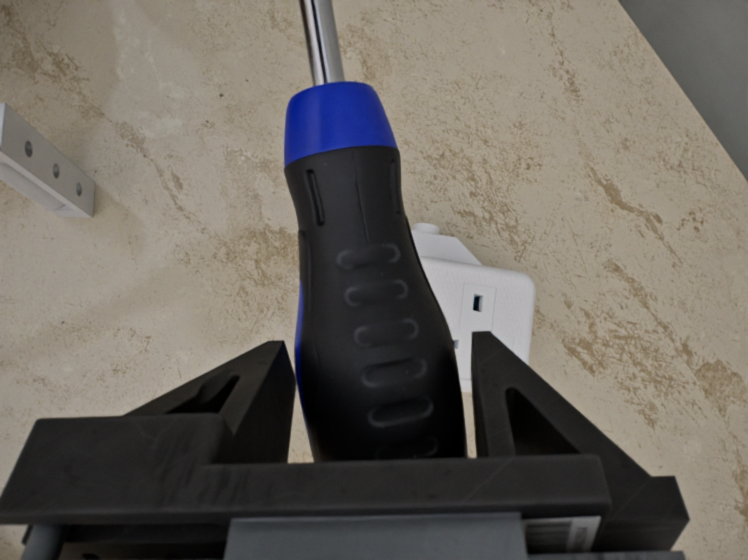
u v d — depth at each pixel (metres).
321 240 0.134
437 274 0.305
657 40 0.502
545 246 0.350
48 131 0.336
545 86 0.367
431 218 0.347
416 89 0.359
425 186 0.350
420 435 0.127
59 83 0.341
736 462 0.339
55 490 0.088
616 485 0.106
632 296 0.350
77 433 0.094
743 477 0.338
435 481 0.083
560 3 0.377
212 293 0.330
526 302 0.307
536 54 0.370
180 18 0.354
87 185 0.322
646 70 0.375
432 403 0.129
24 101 0.338
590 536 0.086
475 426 0.134
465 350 0.300
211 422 0.094
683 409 0.342
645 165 0.364
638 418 0.339
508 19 0.372
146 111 0.343
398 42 0.363
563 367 0.340
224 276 0.332
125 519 0.086
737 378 0.348
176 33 0.352
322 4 0.141
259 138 0.346
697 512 0.333
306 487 0.084
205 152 0.342
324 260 0.133
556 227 0.353
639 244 0.356
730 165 0.369
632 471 0.107
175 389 0.118
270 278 0.334
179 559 0.096
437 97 0.360
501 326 0.303
